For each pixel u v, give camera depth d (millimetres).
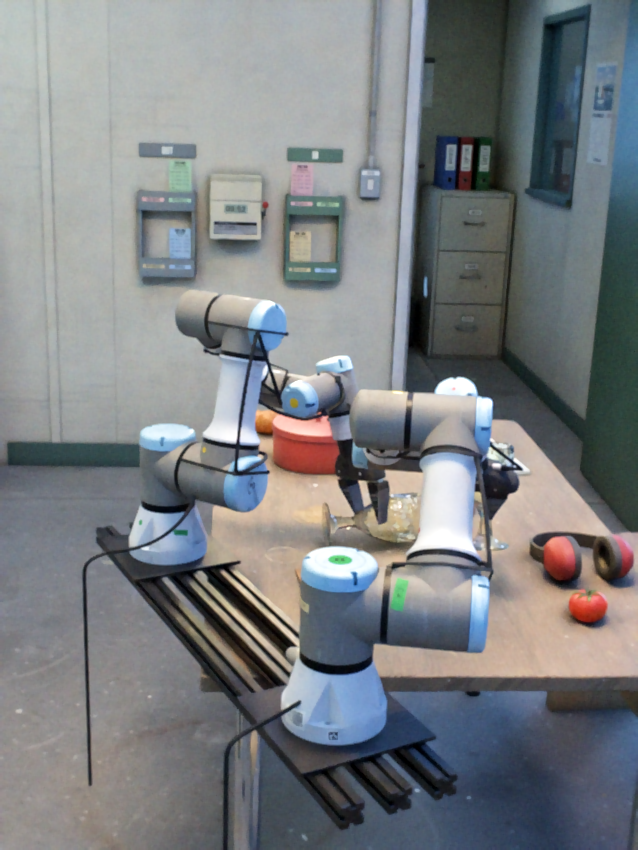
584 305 5241
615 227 4330
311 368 4560
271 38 4180
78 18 4117
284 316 1670
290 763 1239
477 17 6862
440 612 1232
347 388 1872
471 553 1271
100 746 2618
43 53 4139
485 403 1354
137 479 4470
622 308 4216
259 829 1632
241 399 1660
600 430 4465
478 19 6866
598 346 4521
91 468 4584
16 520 3994
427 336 6835
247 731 1273
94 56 4159
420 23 4183
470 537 1300
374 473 1860
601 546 1851
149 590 1677
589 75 5215
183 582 1719
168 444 1714
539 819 2404
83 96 4198
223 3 4134
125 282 4410
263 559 1875
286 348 4529
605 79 4978
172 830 2325
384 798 1216
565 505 2185
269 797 2447
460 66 6940
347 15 4174
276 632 1572
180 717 2753
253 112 4254
